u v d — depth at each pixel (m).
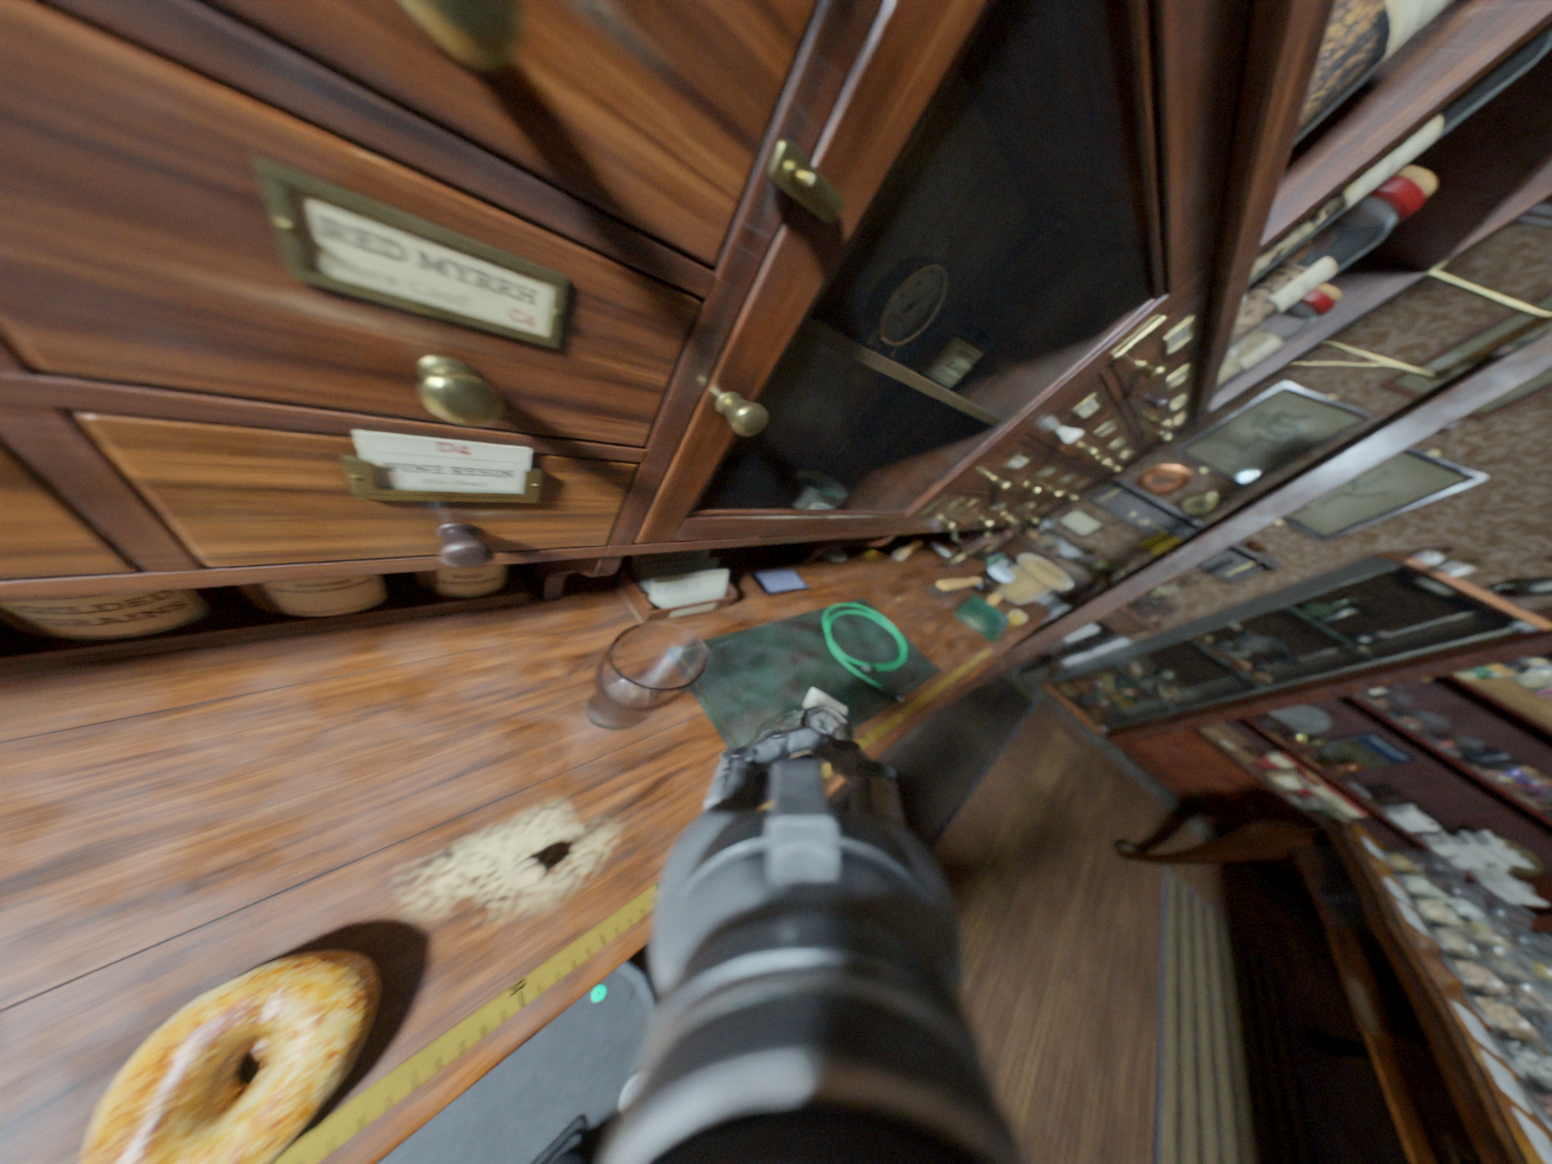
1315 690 1.781
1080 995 1.168
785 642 0.601
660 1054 0.061
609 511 0.272
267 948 0.222
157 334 0.114
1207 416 2.056
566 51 0.104
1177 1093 1.075
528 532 0.254
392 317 0.134
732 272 0.172
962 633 0.871
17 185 0.087
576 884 0.296
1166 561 1.036
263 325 0.122
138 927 0.210
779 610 0.656
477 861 0.283
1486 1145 0.605
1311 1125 1.160
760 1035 0.055
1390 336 1.660
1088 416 0.569
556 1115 0.544
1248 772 1.984
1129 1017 1.179
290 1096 0.179
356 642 0.357
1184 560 1.013
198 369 0.124
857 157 0.155
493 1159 0.502
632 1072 0.598
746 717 0.470
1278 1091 1.195
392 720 0.324
